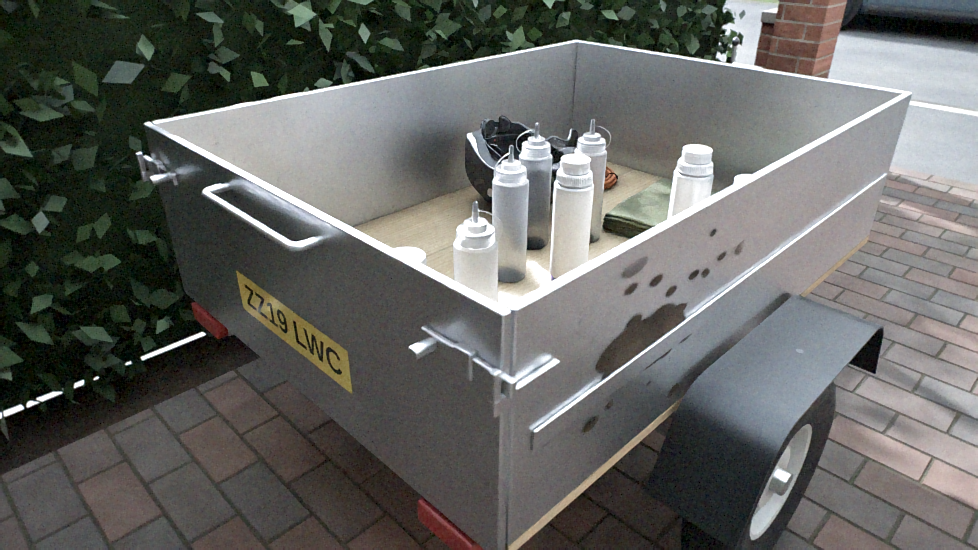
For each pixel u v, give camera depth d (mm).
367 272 732
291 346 965
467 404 675
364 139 1425
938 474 1394
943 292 2061
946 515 1300
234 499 1332
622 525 1277
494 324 598
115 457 1433
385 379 787
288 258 869
